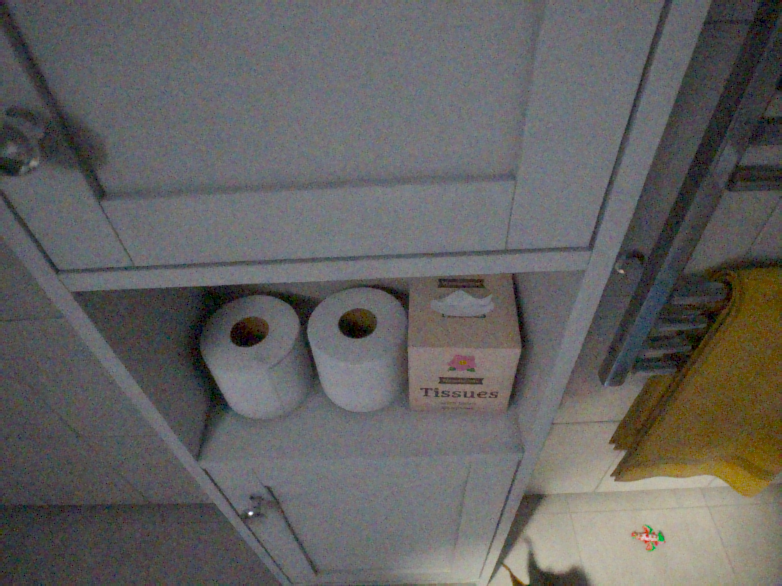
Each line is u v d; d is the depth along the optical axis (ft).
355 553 2.838
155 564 3.573
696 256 1.976
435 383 1.820
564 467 3.416
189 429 1.828
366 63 0.835
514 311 1.745
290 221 1.047
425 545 2.739
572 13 0.754
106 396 2.705
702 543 3.476
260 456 1.882
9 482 3.569
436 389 1.849
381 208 1.024
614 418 2.926
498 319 1.725
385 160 0.972
